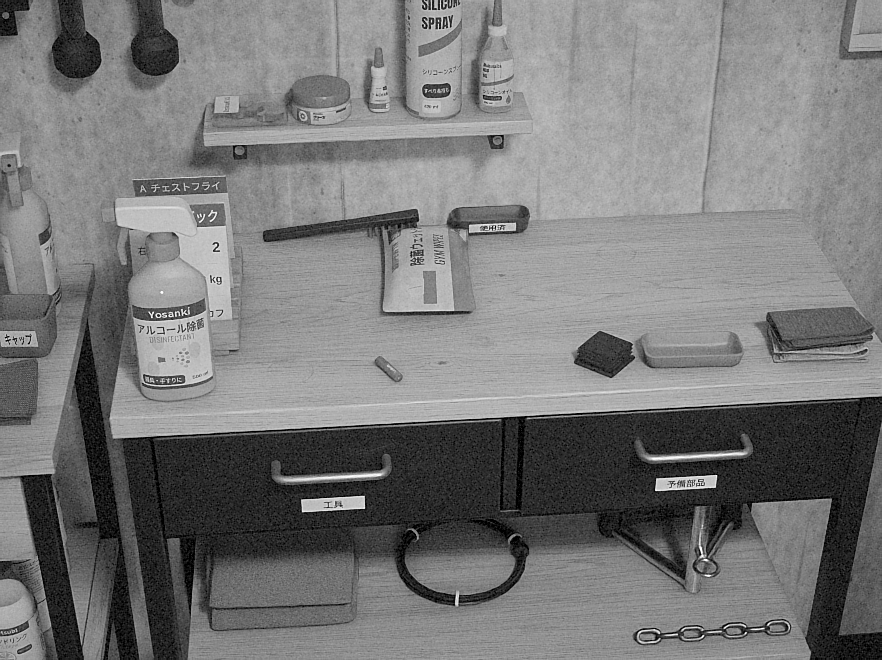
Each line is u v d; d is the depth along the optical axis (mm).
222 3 1700
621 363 1597
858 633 2362
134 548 2117
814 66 1815
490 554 1984
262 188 1833
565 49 1772
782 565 2265
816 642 1813
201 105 1766
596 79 1797
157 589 1664
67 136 1771
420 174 1844
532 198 1877
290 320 1682
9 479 1540
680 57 1792
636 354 1622
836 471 1656
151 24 1656
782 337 1586
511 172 1854
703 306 1709
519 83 1790
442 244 1738
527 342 1642
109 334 1926
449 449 1586
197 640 1844
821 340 1588
